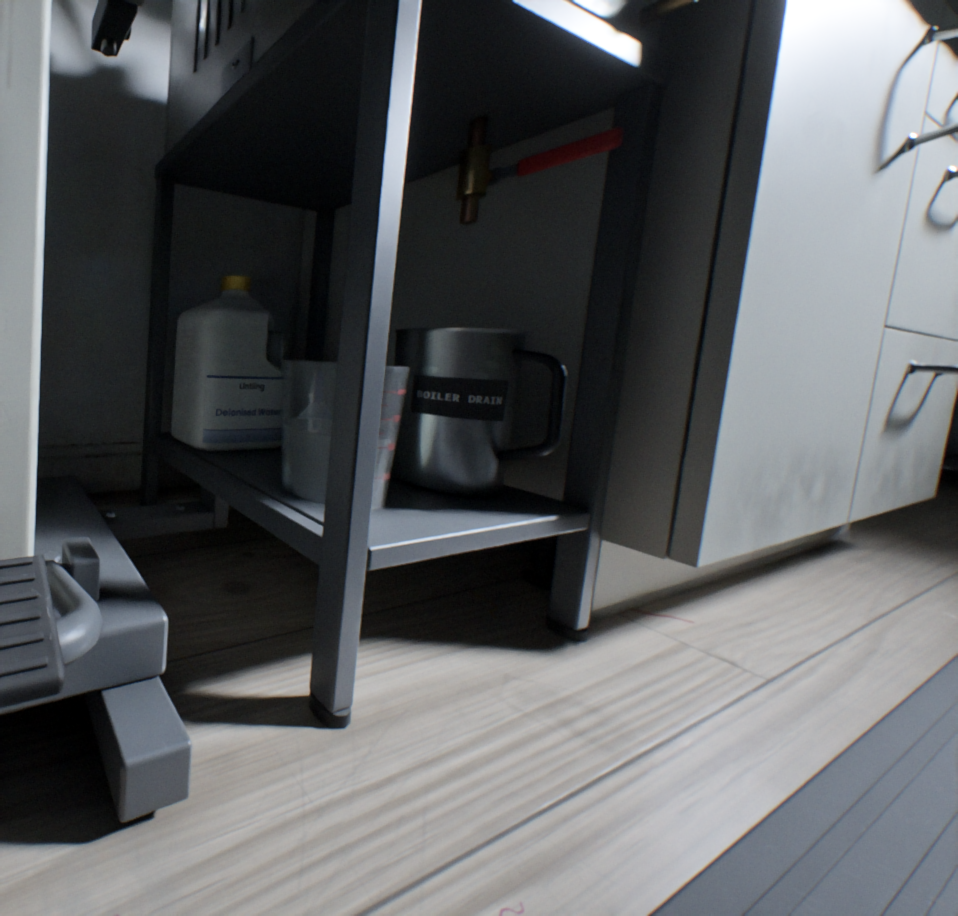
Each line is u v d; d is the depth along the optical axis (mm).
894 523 841
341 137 515
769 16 371
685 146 413
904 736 331
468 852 243
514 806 269
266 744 304
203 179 663
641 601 504
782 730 337
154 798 243
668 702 359
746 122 381
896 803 278
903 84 475
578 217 487
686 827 262
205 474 513
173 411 661
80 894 216
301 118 478
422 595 505
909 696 374
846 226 454
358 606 317
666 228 423
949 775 300
